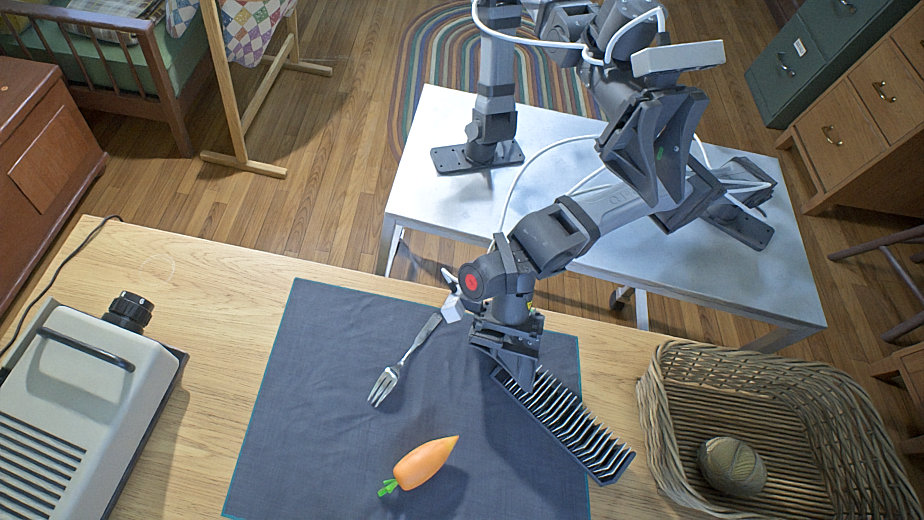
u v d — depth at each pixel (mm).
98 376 664
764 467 678
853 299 1719
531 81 2394
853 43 1854
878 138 1676
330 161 2081
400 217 991
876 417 686
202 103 2289
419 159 1074
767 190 865
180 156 2091
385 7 2772
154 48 1643
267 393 798
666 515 703
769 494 714
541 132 1127
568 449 740
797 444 754
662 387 704
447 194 1017
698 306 1698
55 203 1759
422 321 873
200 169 2049
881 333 1645
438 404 790
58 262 940
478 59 2495
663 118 566
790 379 759
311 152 2111
